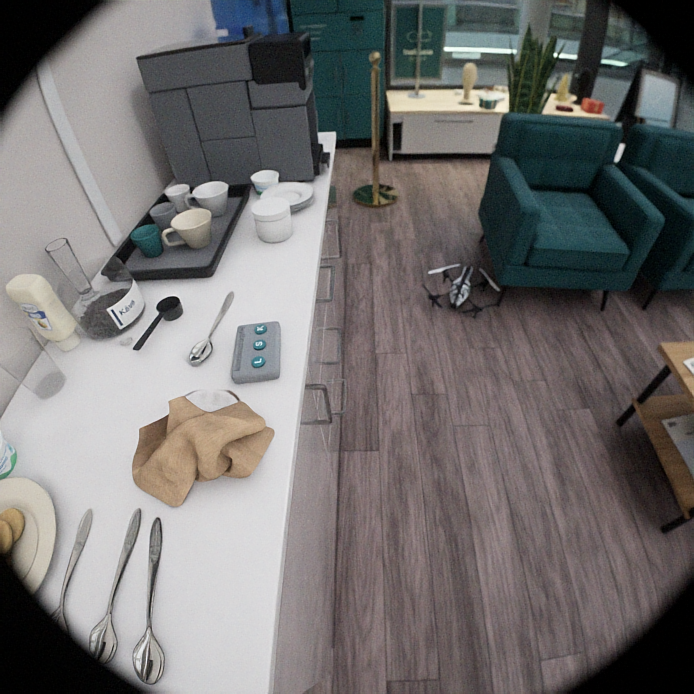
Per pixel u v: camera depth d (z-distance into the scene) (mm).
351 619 1021
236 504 418
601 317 1847
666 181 1833
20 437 479
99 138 750
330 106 3263
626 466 1296
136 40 841
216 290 692
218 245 794
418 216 2605
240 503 419
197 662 306
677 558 1040
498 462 1347
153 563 368
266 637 324
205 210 783
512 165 1771
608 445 1361
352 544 1173
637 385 1545
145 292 698
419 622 1007
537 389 1562
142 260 770
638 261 1585
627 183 1641
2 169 500
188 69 781
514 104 1960
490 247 1940
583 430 1414
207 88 815
